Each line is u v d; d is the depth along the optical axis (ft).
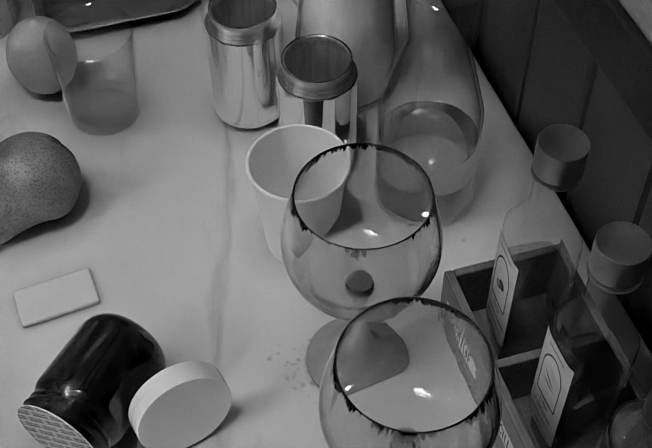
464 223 3.017
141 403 2.425
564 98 2.970
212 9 3.091
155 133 3.231
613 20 2.561
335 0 2.991
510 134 3.235
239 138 3.220
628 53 2.529
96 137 3.219
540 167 2.209
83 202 3.059
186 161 3.160
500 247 2.475
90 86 3.357
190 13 3.578
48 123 3.255
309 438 2.595
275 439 2.593
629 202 2.753
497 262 2.518
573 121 2.950
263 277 2.896
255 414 2.635
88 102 3.312
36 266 2.916
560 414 2.347
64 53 3.194
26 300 2.824
